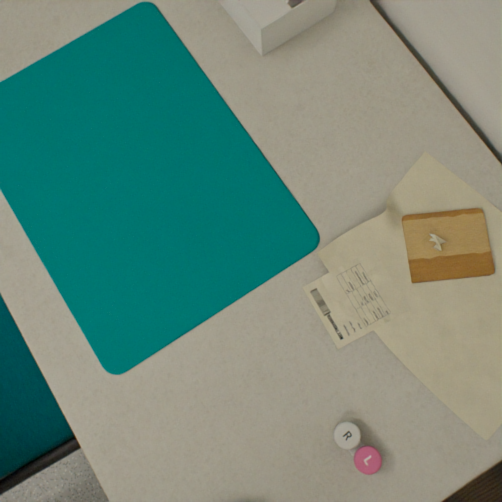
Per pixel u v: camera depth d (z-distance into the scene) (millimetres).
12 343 1022
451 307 736
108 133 814
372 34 840
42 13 870
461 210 765
